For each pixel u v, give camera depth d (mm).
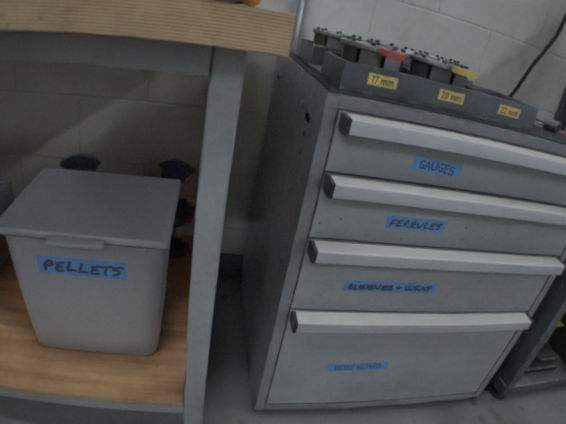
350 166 641
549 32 1139
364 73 594
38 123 1079
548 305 951
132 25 371
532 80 1221
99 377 752
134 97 1092
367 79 600
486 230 749
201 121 1157
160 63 442
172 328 915
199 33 386
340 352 863
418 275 780
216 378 1048
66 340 774
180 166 1046
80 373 748
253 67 1100
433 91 622
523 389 1083
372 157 638
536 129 738
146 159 1190
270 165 1007
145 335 791
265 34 395
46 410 842
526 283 848
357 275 757
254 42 398
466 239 753
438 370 959
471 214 724
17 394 689
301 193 674
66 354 780
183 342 885
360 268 749
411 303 818
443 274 790
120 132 1136
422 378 965
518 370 1022
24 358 741
